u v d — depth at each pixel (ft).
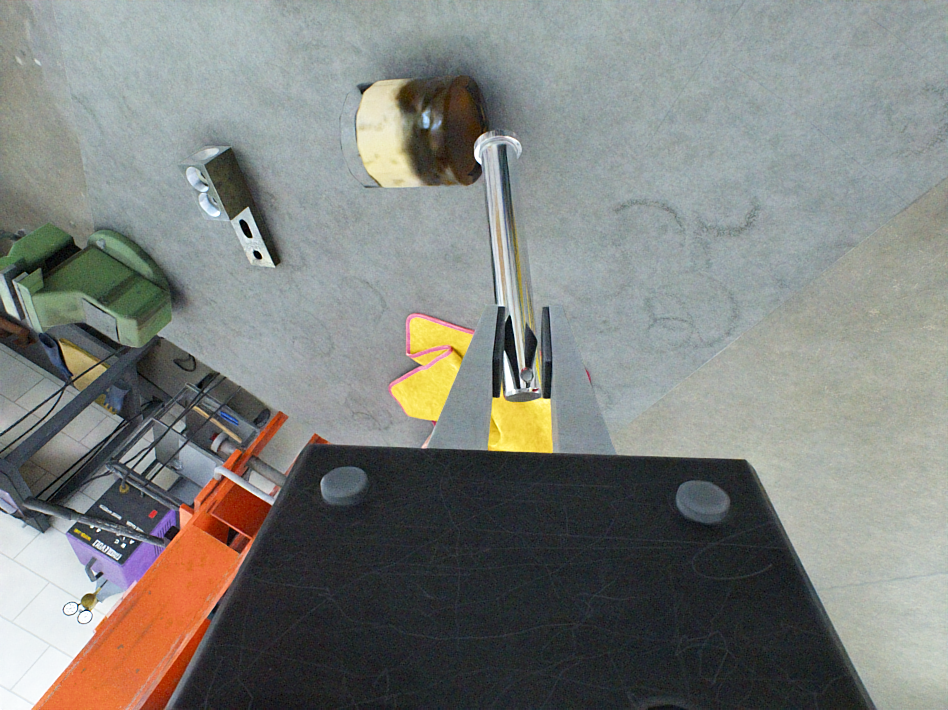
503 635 0.192
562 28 1.354
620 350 1.936
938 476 5.232
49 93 6.575
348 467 0.259
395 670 0.182
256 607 0.204
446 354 2.223
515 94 1.503
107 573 8.235
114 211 2.561
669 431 6.215
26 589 9.161
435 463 0.268
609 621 0.195
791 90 1.255
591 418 0.399
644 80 1.358
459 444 0.379
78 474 9.988
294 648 0.190
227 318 2.773
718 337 1.748
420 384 2.456
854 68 1.188
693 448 6.240
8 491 8.317
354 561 0.221
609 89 1.402
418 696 0.175
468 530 0.232
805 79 1.232
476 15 1.411
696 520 0.232
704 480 0.252
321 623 0.198
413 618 0.198
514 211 0.615
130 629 2.758
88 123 2.241
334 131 1.807
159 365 10.131
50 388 10.819
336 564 0.220
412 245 1.994
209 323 2.870
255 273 2.451
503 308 0.565
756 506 0.238
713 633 0.190
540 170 1.618
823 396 5.152
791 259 1.500
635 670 0.180
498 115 1.559
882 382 4.833
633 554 0.219
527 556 0.220
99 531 7.664
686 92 1.339
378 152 1.471
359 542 0.229
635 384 2.010
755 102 1.297
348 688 0.178
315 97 1.751
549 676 0.179
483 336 0.512
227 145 2.026
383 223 1.980
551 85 1.451
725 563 0.214
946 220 3.868
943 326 4.333
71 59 2.051
